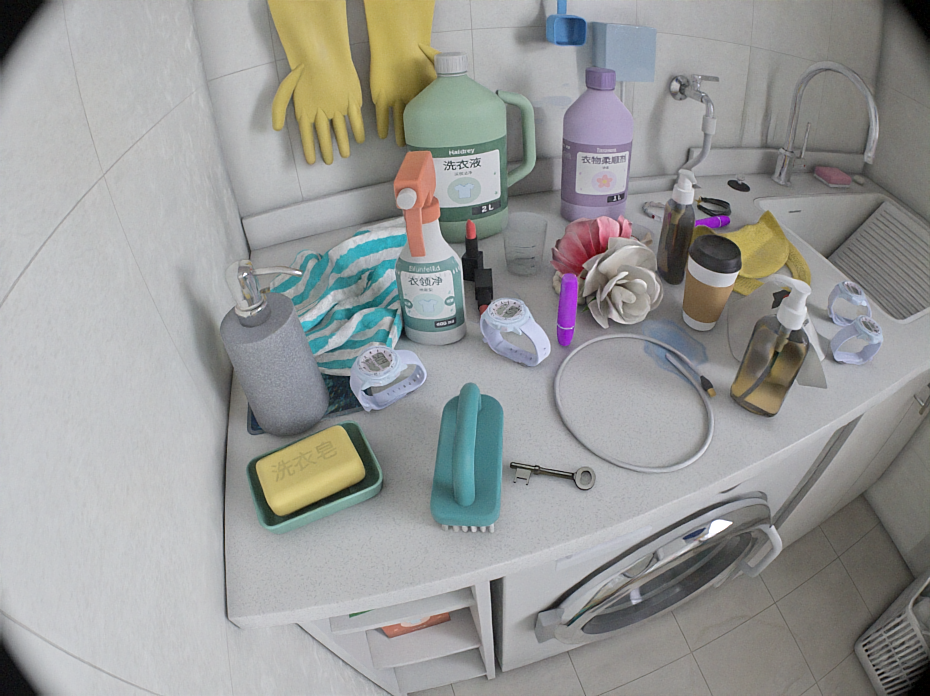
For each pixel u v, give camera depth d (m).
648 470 0.421
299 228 0.766
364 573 0.368
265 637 0.397
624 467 0.428
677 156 0.892
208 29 0.520
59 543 0.163
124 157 0.312
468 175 0.654
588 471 0.426
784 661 0.923
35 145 0.180
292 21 0.526
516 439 0.463
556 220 0.771
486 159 0.648
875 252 0.912
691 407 0.476
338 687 0.562
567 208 0.750
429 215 0.463
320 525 0.401
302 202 0.747
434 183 0.476
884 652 0.794
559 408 0.481
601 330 0.570
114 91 0.284
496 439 0.415
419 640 0.793
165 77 0.404
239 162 0.676
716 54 0.751
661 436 0.452
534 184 0.838
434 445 0.462
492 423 0.427
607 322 0.573
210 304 0.517
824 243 0.980
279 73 0.606
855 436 0.667
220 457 0.446
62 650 0.130
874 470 1.009
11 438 0.148
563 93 0.753
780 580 1.106
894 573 1.006
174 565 0.282
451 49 0.659
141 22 0.321
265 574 0.364
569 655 1.052
